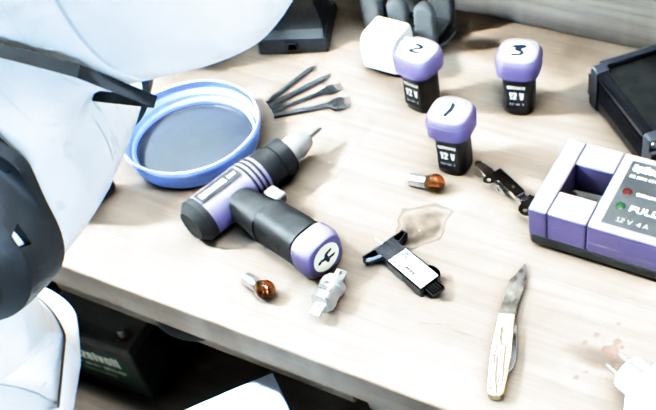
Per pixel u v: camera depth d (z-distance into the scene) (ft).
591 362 3.274
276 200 3.683
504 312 3.418
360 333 3.447
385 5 4.571
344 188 3.933
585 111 4.096
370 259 3.616
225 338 3.602
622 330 3.347
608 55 4.322
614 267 3.532
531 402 3.194
